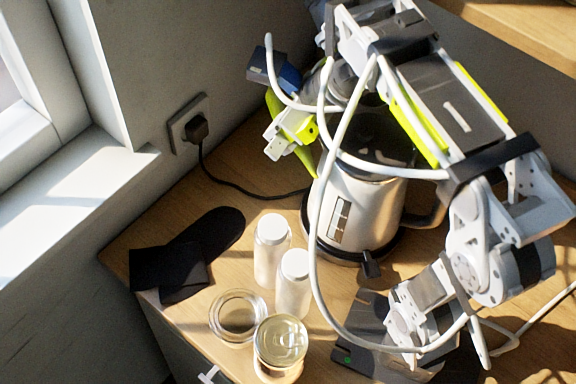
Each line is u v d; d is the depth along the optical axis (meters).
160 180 1.016
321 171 0.892
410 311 0.745
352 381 0.886
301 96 0.772
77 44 0.764
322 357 0.903
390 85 0.560
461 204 0.536
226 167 1.079
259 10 0.956
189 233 1.004
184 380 1.489
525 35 0.627
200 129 0.955
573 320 0.946
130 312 1.230
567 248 1.013
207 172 1.055
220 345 0.908
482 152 0.525
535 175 0.534
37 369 1.053
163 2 0.762
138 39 0.764
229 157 1.091
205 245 0.993
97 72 0.782
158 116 0.901
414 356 0.796
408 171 0.535
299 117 0.769
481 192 0.511
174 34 0.817
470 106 0.565
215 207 1.035
